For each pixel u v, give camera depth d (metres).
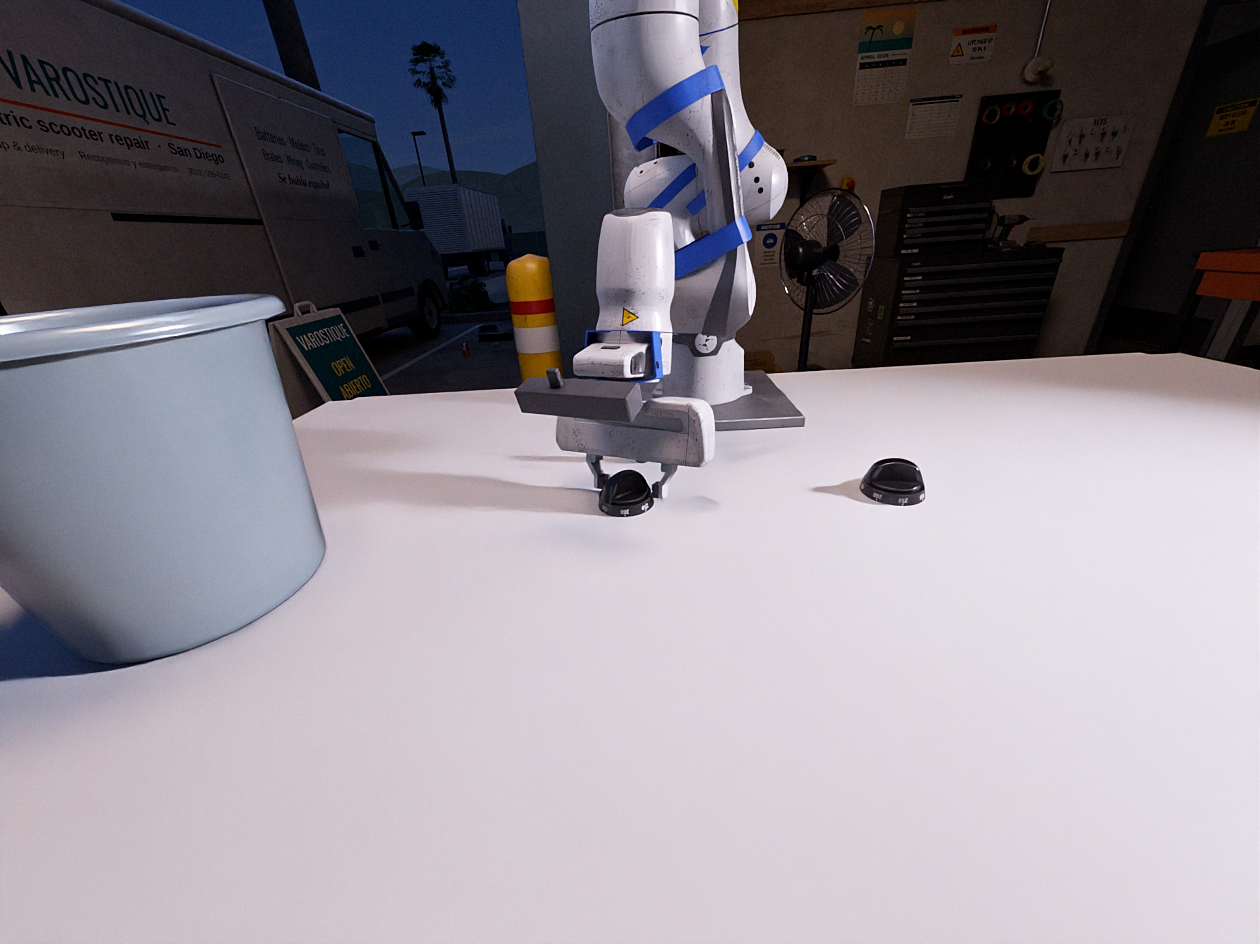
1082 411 0.754
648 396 0.919
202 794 0.300
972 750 0.292
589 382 0.451
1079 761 0.282
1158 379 0.862
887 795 0.272
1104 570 0.426
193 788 0.304
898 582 0.430
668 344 0.536
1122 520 0.491
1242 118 3.241
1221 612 0.374
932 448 0.671
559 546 0.518
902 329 2.956
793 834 0.258
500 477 0.682
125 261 2.686
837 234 1.646
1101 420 0.718
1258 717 0.298
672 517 0.555
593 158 1.228
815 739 0.305
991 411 0.780
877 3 2.656
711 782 0.285
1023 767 0.281
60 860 0.271
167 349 0.335
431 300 6.651
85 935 0.239
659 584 0.450
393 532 0.567
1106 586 0.408
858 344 3.382
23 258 2.243
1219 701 0.309
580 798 0.282
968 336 2.961
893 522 0.515
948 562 0.450
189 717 0.352
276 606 0.449
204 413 0.363
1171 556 0.437
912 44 2.739
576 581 0.462
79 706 0.368
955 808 0.264
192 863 0.265
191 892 0.253
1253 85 3.176
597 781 0.290
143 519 0.351
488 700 0.348
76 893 0.256
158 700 0.368
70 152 2.449
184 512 0.367
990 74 2.786
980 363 1.039
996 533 0.485
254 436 0.405
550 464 0.711
